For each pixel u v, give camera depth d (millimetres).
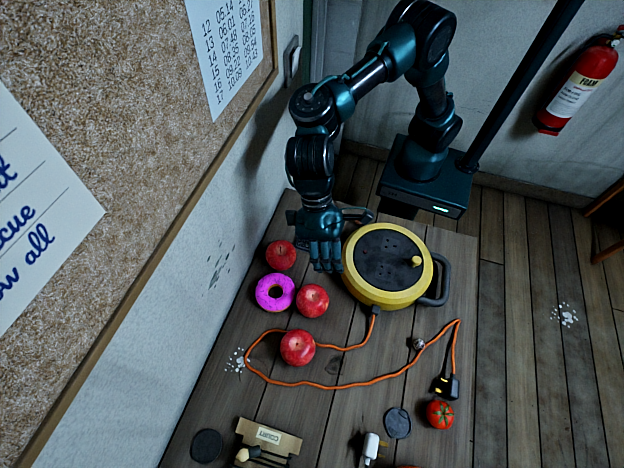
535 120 1659
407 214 1366
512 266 1919
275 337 805
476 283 1851
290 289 837
